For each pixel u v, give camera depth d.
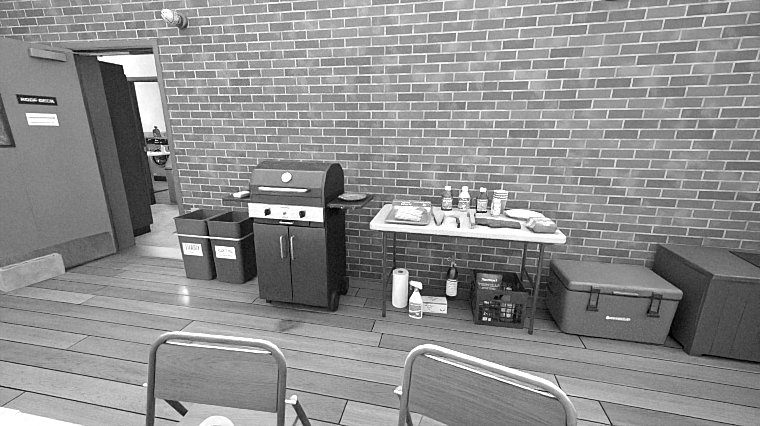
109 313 2.454
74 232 3.213
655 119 2.241
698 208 2.318
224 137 2.972
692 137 2.223
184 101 2.968
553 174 2.459
